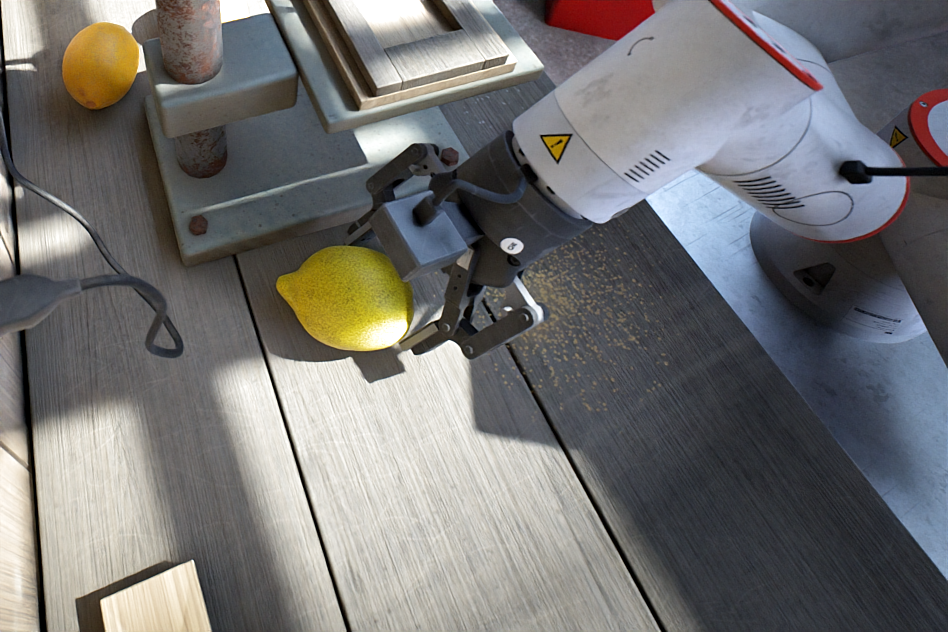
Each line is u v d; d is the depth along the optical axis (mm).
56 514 464
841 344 630
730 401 489
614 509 450
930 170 348
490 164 444
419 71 469
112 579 439
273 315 548
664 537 438
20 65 745
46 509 466
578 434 480
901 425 584
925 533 534
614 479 461
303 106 651
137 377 521
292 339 534
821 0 438
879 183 395
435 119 633
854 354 624
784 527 439
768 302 659
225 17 703
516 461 471
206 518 458
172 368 524
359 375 514
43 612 446
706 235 708
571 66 1664
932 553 525
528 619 415
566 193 407
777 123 368
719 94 359
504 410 493
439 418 492
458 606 421
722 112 362
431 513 454
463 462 472
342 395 505
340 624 418
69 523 460
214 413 501
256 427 494
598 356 513
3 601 374
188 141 564
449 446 479
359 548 443
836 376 612
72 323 551
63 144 671
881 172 368
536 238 426
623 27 1673
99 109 698
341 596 427
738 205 728
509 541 441
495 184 436
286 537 449
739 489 453
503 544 441
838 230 410
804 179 385
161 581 418
